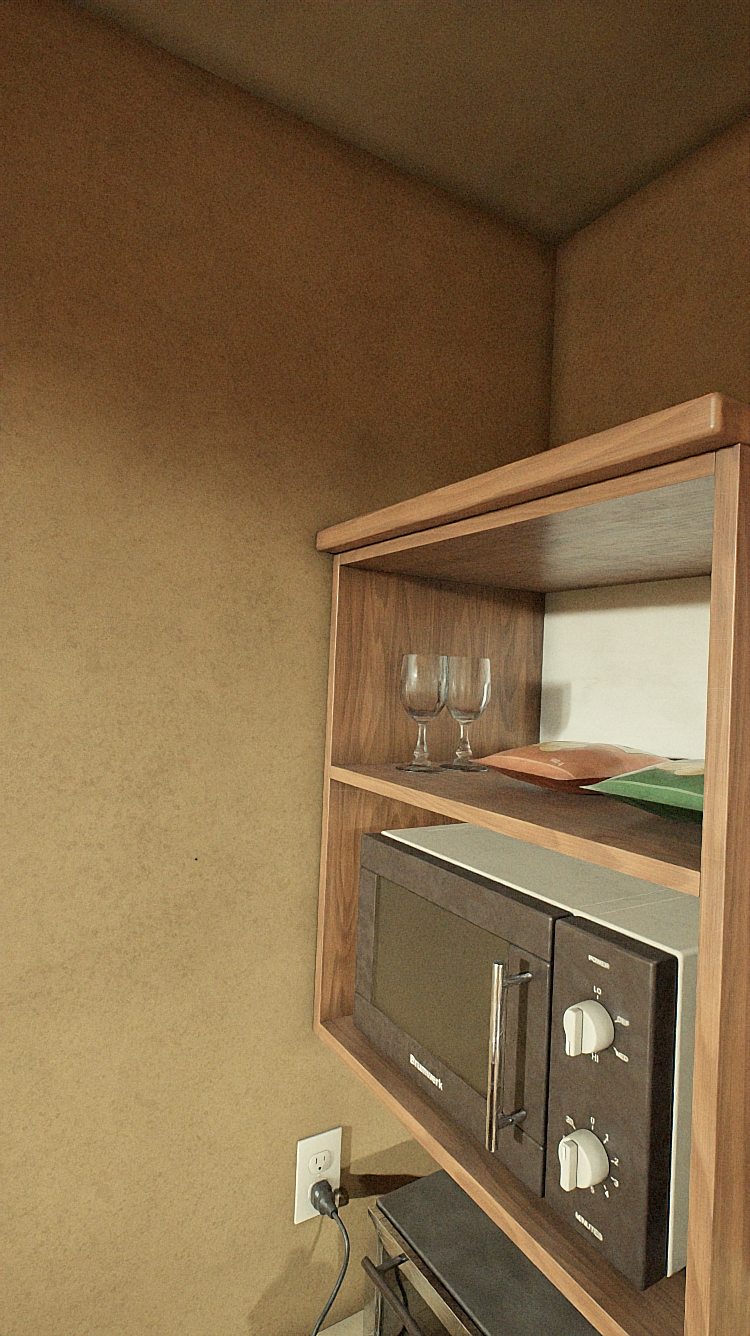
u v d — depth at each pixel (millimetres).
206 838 894
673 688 956
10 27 768
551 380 1206
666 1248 552
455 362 1096
